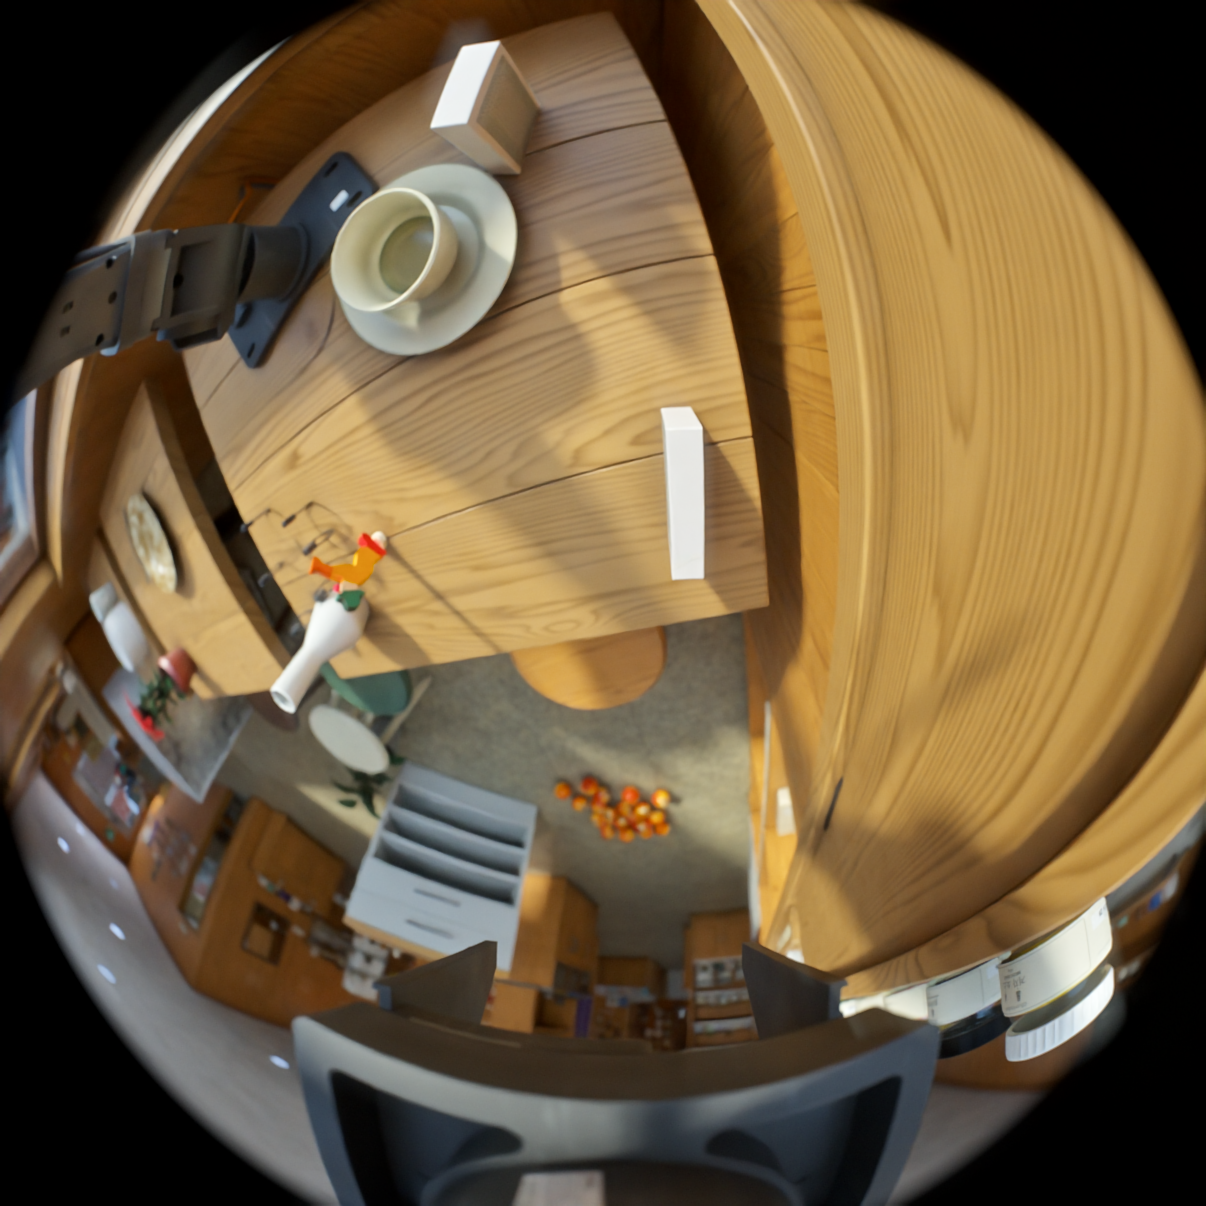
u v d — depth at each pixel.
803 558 0.365
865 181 0.064
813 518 0.307
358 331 0.201
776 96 0.056
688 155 0.247
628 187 0.159
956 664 0.111
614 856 2.414
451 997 0.073
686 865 2.461
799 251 0.160
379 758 1.088
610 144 0.138
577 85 0.105
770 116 0.070
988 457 0.074
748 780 1.762
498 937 1.425
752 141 0.126
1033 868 0.053
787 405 0.297
